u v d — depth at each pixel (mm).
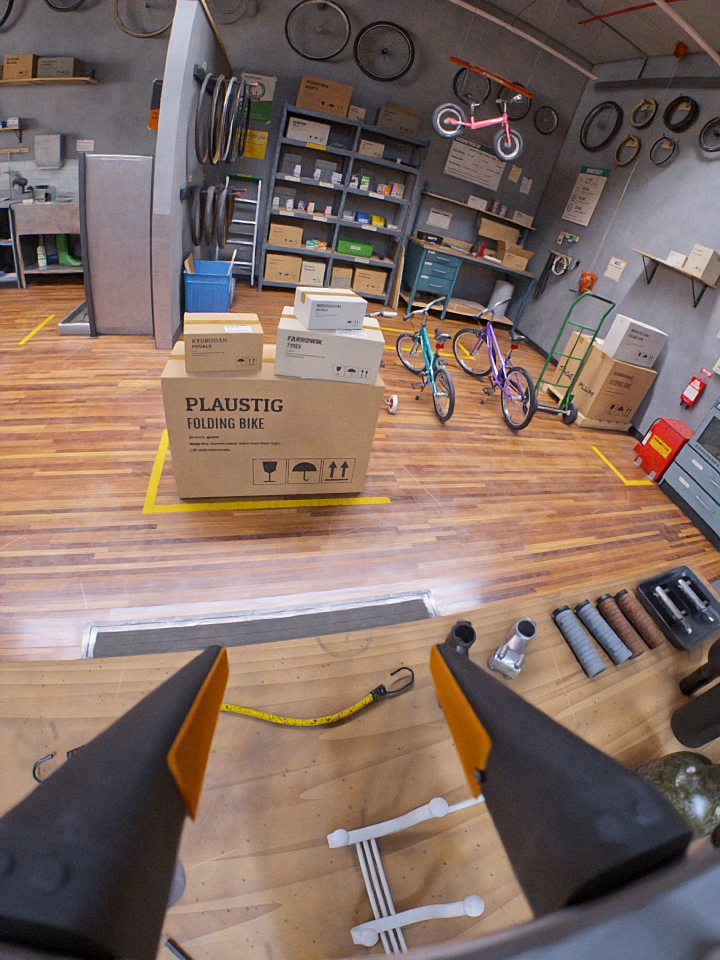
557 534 2269
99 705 339
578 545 2251
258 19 2312
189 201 2384
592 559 2192
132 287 2330
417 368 3328
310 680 463
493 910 313
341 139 3526
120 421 1840
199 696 72
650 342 3298
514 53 3296
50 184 2508
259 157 3344
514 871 57
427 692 501
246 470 1673
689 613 738
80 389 1916
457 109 2540
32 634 949
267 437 1606
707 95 2515
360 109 3107
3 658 848
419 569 1772
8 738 263
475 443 2766
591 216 4080
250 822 318
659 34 2405
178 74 1403
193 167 2258
